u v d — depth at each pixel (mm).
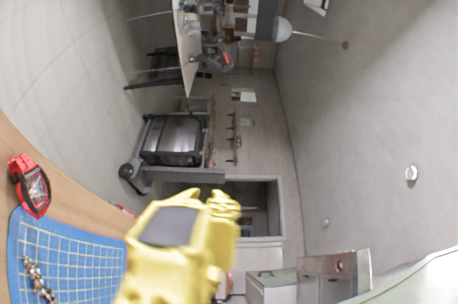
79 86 946
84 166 1112
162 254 53
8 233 67
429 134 648
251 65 4847
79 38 772
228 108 4033
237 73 4764
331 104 2002
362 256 429
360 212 1393
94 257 250
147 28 1822
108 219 331
